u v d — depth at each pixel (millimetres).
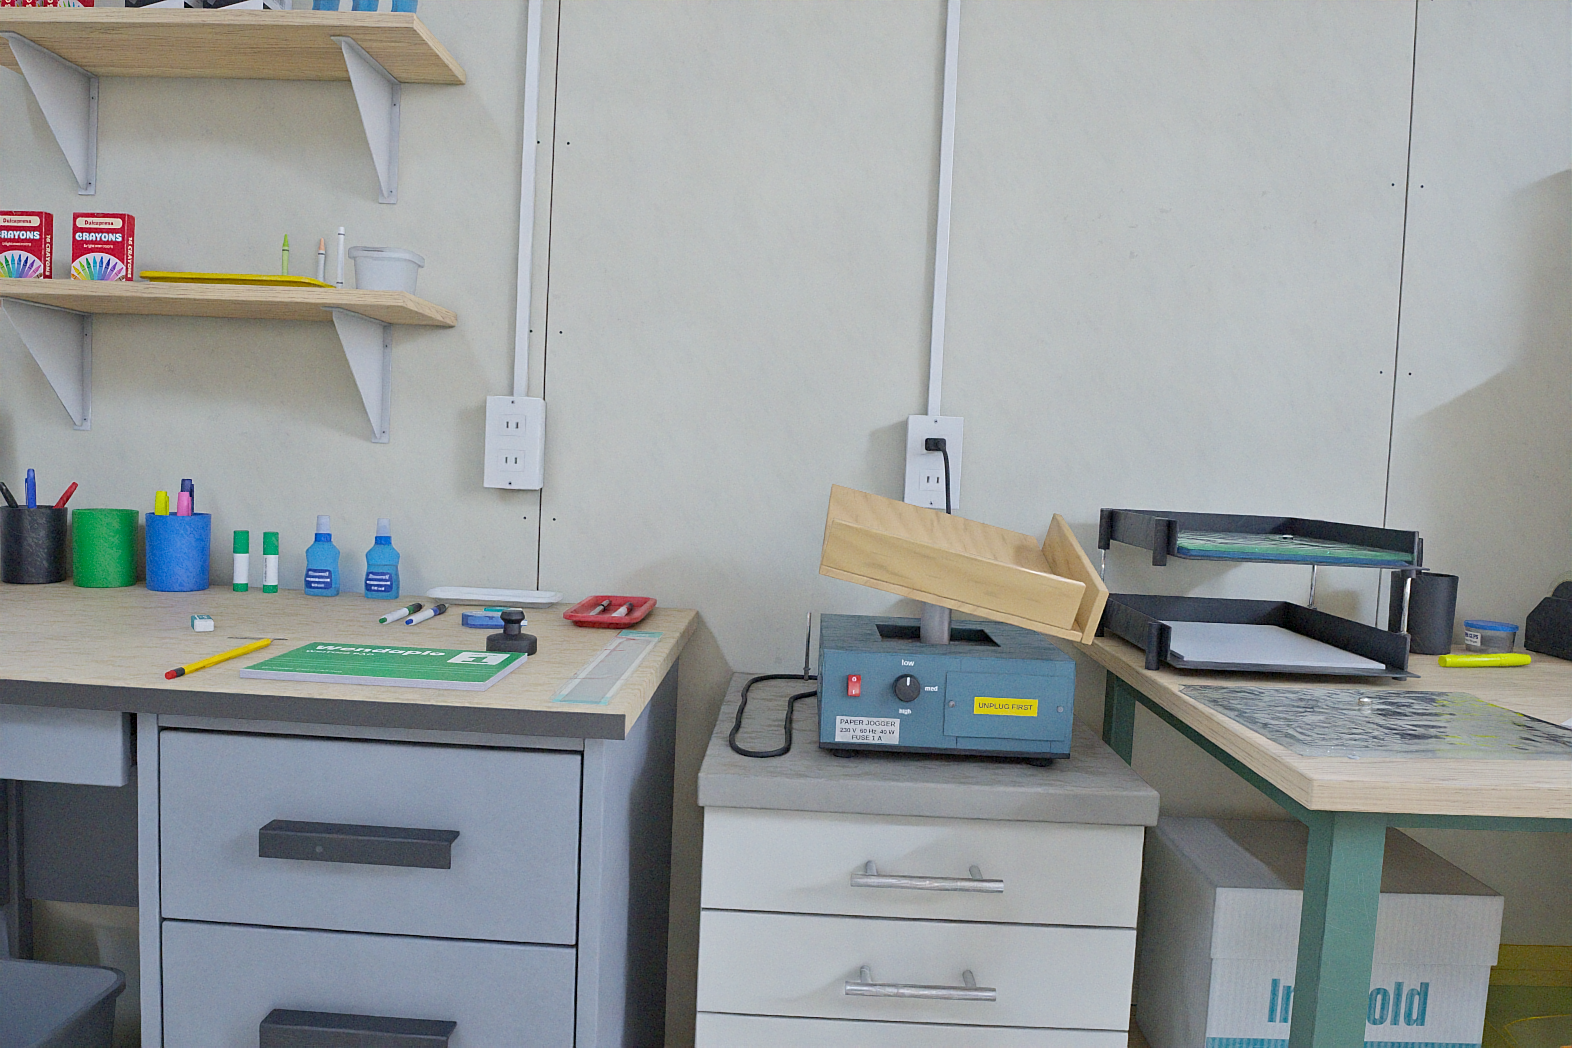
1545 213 1443
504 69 1448
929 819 1015
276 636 1122
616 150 1453
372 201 1460
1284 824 1379
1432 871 1224
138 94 1455
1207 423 1466
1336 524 1312
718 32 1442
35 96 1348
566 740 910
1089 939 1020
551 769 912
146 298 1286
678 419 1473
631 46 1444
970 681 1045
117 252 1359
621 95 1448
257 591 1437
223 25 1258
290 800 916
